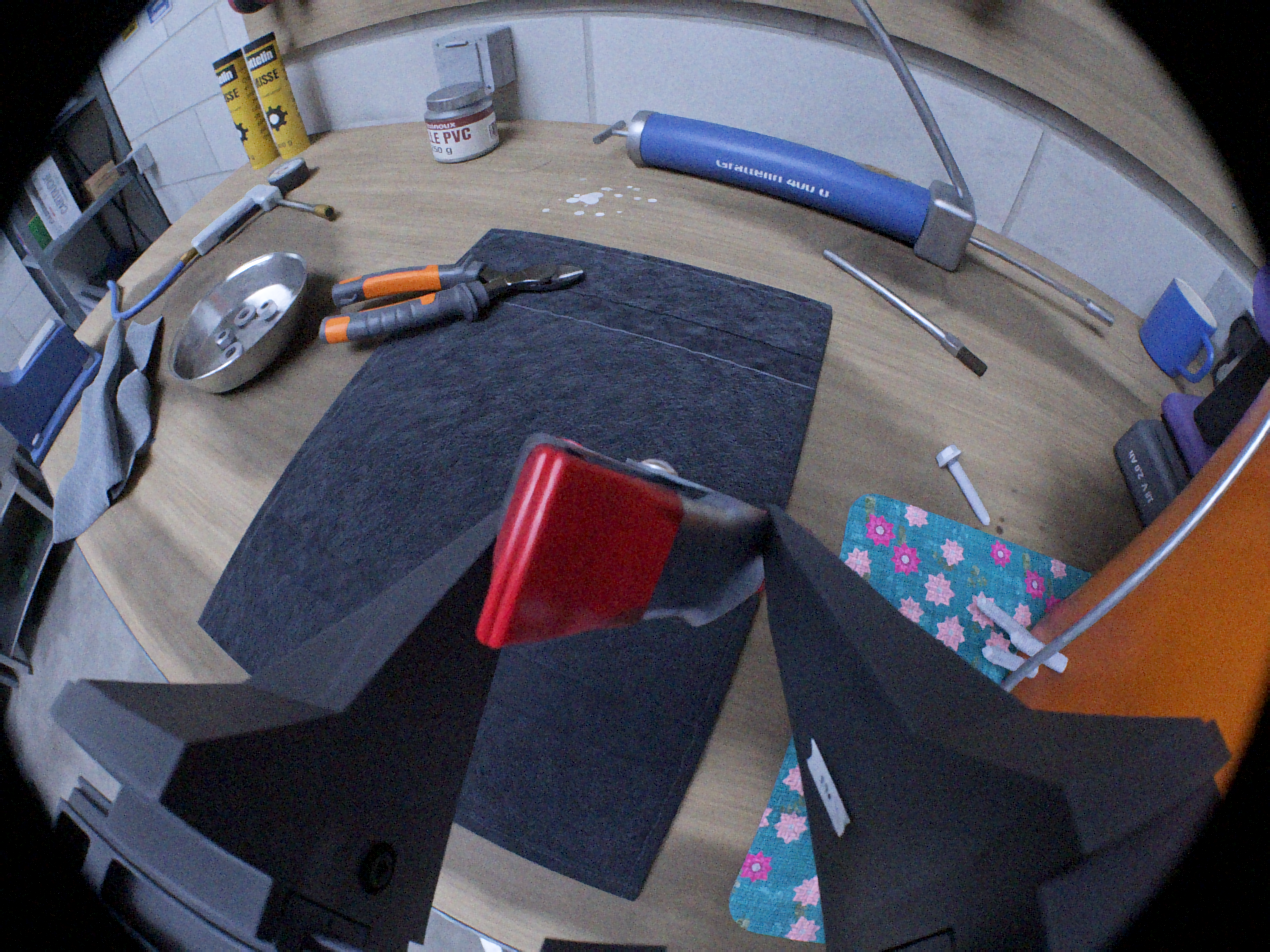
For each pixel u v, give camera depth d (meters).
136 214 1.073
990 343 0.333
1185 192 0.221
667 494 0.055
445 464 0.279
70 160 0.837
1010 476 0.272
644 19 0.394
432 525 0.260
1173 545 0.070
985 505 0.263
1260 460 0.060
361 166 0.519
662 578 0.059
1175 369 0.315
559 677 0.221
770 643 0.230
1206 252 0.254
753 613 0.238
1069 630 0.092
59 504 0.252
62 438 0.320
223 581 0.242
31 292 0.949
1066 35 0.195
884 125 0.402
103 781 0.777
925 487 0.270
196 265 0.448
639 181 0.442
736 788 0.197
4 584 0.929
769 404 0.296
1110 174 0.288
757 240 0.388
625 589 0.053
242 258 0.434
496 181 0.455
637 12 0.388
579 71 0.475
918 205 0.350
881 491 0.270
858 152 0.443
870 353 0.323
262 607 0.235
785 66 0.392
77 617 1.058
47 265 0.640
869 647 0.055
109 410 0.284
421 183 0.469
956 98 0.334
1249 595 0.054
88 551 0.252
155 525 0.265
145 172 0.851
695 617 0.072
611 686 0.219
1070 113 0.259
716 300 0.342
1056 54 0.219
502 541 0.054
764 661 0.226
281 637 0.227
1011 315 0.353
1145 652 0.098
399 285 0.337
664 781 0.196
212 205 0.551
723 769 0.202
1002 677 0.209
